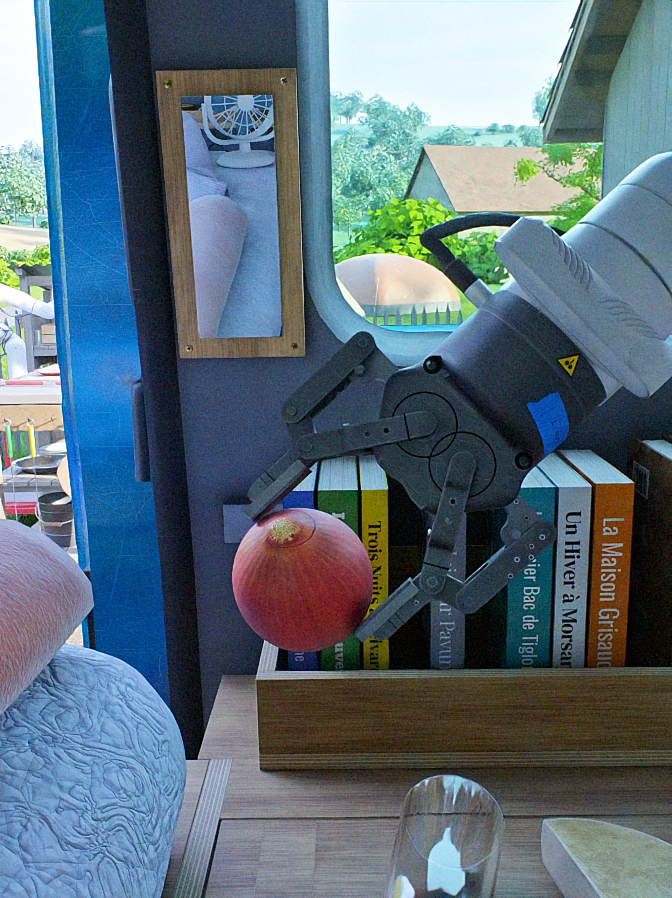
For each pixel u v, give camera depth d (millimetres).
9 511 4520
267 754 594
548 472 617
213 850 523
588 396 401
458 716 586
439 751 592
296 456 429
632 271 391
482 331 403
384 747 592
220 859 509
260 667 599
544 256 357
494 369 393
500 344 396
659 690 581
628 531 582
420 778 585
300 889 483
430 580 412
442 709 585
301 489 584
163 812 438
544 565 588
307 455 424
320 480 608
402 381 422
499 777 585
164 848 429
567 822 491
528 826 533
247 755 616
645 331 353
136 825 406
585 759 592
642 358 350
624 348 351
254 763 606
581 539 584
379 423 416
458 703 584
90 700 452
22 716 418
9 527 465
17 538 457
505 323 399
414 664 722
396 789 573
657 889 438
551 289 355
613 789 569
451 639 600
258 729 590
